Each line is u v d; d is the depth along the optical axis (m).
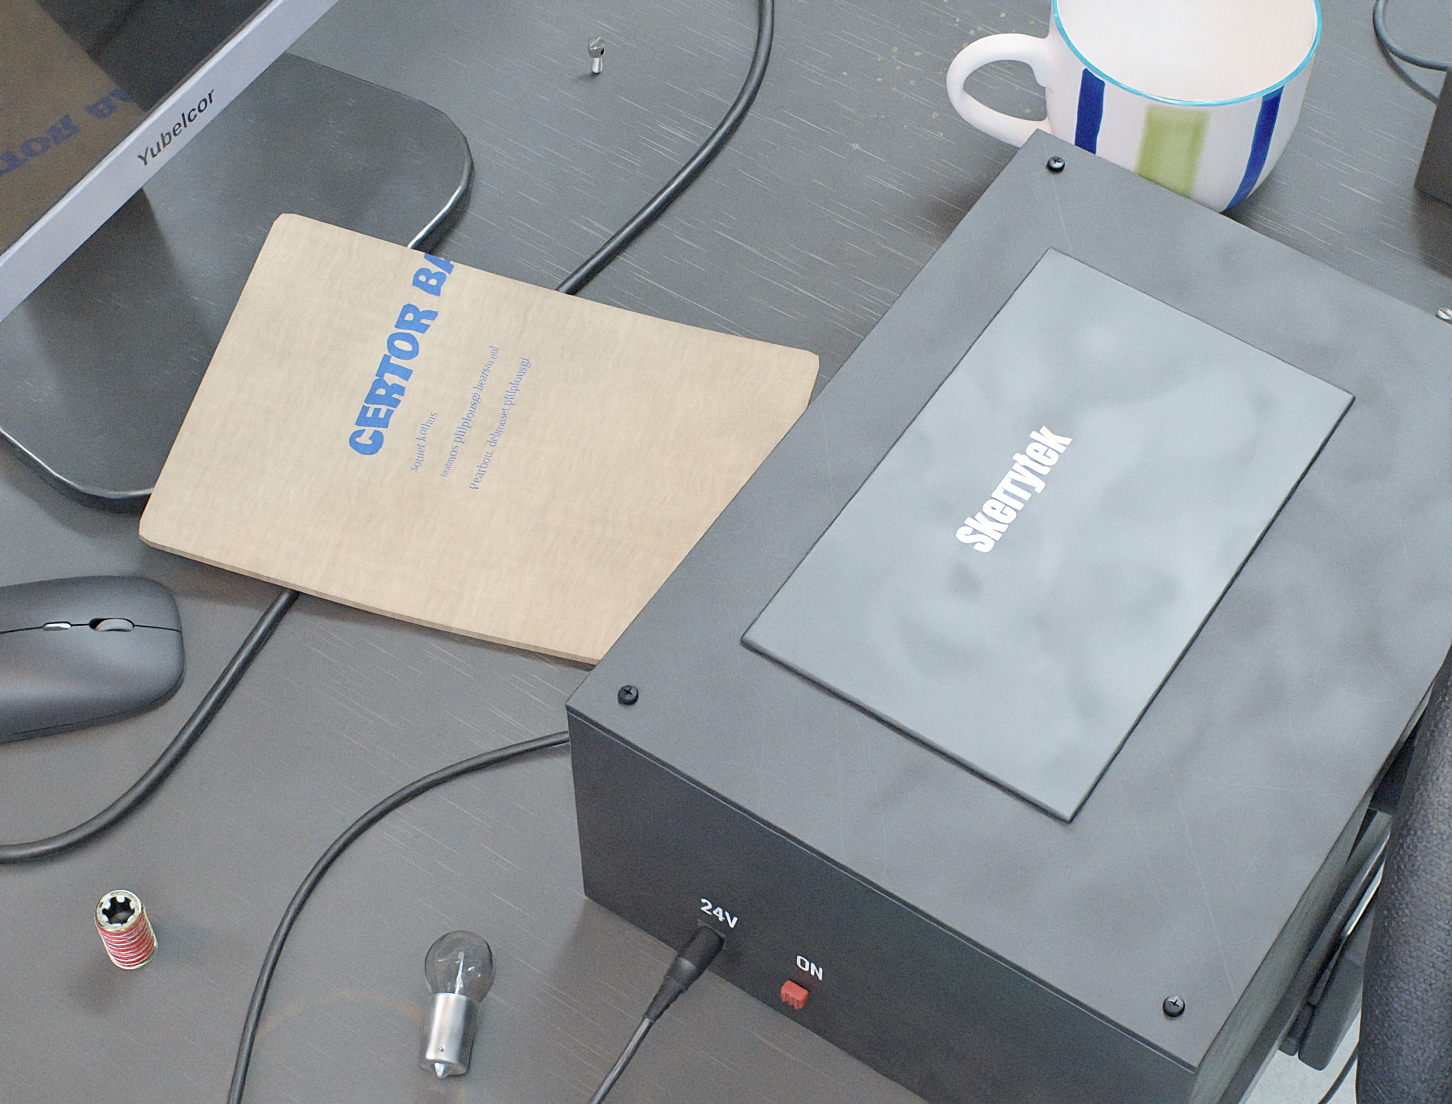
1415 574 0.813
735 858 0.797
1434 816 0.660
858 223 1.054
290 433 0.978
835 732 0.783
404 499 0.970
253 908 0.887
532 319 1.015
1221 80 1.082
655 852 0.827
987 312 0.871
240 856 0.898
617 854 0.845
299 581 0.948
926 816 0.767
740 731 0.783
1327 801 0.769
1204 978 0.738
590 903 0.888
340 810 0.907
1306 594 0.809
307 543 0.956
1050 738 0.778
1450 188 1.048
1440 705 0.668
